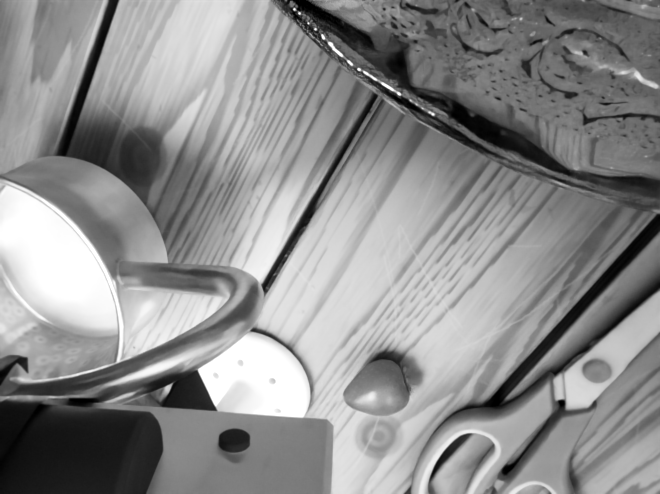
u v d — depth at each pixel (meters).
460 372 0.335
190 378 0.207
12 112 0.351
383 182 0.308
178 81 0.318
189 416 0.157
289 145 0.314
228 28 0.301
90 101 0.335
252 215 0.334
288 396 0.356
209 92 0.315
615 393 0.316
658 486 0.329
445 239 0.310
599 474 0.335
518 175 0.289
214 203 0.338
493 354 0.326
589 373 0.303
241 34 0.300
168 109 0.325
